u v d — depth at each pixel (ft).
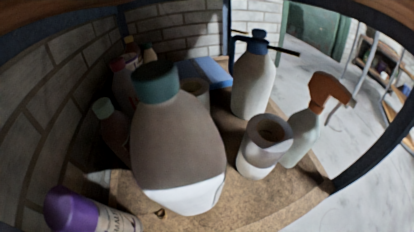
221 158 0.486
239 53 2.983
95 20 1.303
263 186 0.922
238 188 0.947
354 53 3.657
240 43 2.823
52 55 0.653
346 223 0.614
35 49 0.473
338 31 3.285
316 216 0.883
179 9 2.160
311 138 0.707
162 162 0.419
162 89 0.394
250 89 1.184
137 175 0.445
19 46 0.282
